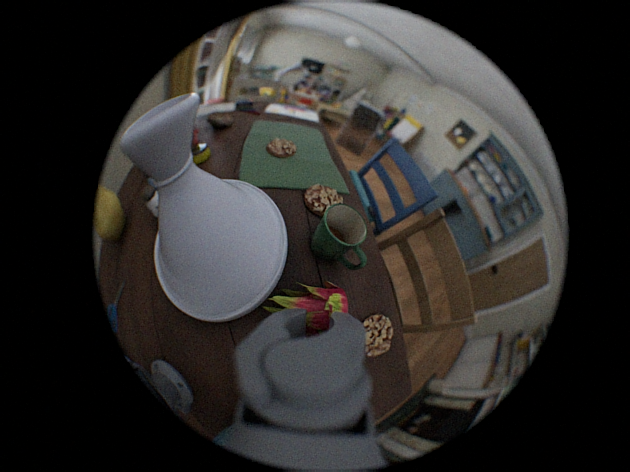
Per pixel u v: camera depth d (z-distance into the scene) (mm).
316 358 51
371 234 370
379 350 223
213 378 95
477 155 1288
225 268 132
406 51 717
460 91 856
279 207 293
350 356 54
